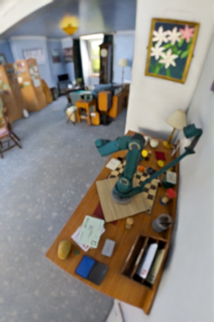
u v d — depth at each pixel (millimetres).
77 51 3763
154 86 1062
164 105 1149
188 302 191
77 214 682
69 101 3966
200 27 516
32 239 1118
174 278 316
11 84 2533
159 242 520
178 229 500
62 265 476
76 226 630
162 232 600
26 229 1189
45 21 1632
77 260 501
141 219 663
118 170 928
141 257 491
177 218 570
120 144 450
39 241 1114
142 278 382
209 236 272
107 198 745
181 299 219
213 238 251
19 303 631
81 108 2874
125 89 2869
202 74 729
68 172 1838
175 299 239
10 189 1561
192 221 412
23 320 533
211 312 122
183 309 187
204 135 559
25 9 799
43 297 717
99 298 762
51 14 1376
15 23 984
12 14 866
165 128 1324
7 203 1396
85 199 754
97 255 524
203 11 428
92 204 731
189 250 334
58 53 3940
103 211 685
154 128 1396
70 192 1594
